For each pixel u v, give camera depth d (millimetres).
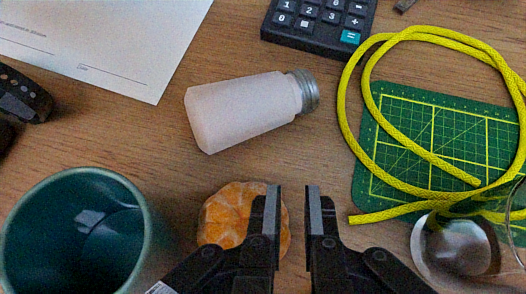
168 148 311
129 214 280
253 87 279
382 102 332
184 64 345
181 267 129
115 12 366
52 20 360
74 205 234
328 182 303
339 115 321
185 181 300
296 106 297
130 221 278
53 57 343
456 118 328
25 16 361
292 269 275
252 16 371
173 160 307
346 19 346
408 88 339
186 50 352
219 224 232
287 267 276
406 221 289
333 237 140
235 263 137
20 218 196
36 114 310
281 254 240
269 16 348
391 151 313
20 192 292
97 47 349
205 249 135
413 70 351
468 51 355
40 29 355
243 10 374
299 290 269
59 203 221
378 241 285
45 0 370
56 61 341
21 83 268
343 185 303
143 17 365
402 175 304
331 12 348
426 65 353
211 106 266
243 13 372
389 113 328
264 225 149
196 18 366
